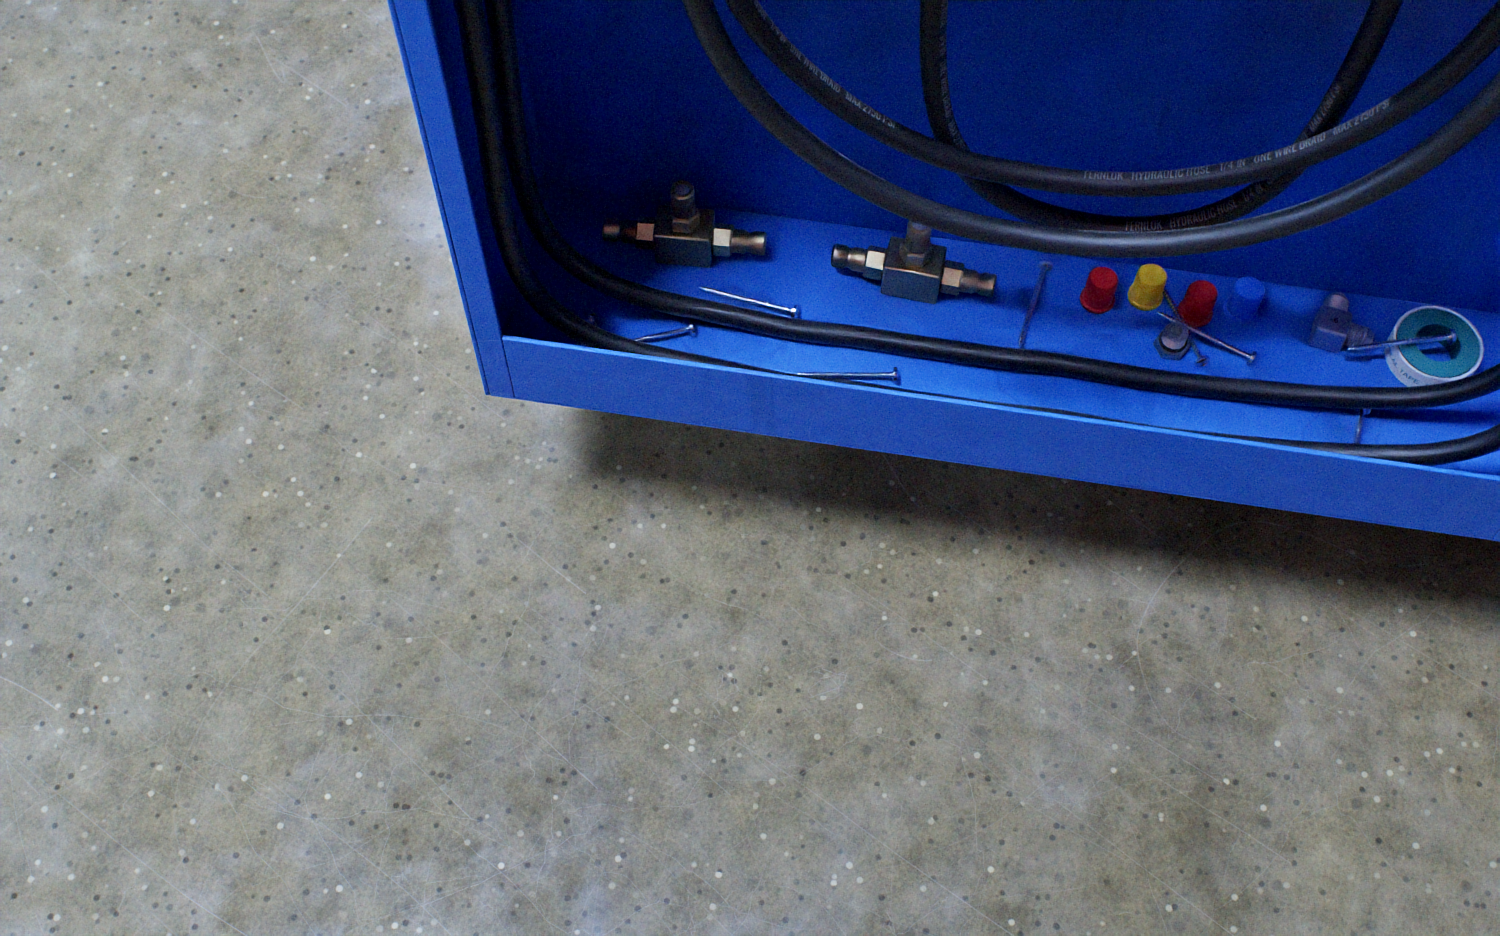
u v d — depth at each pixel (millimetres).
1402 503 971
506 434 1176
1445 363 1024
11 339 1212
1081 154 998
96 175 1280
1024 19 915
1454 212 989
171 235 1254
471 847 1042
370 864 1037
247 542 1138
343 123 1303
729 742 1073
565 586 1123
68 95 1316
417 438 1175
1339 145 825
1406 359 1025
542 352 982
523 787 1059
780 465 1165
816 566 1130
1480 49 759
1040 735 1075
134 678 1093
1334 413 1026
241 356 1206
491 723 1079
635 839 1044
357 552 1134
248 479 1160
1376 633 1108
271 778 1062
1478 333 1034
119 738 1074
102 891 1029
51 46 1339
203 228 1257
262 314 1222
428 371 1200
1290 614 1114
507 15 846
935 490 1157
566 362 987
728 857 1039
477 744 1072
